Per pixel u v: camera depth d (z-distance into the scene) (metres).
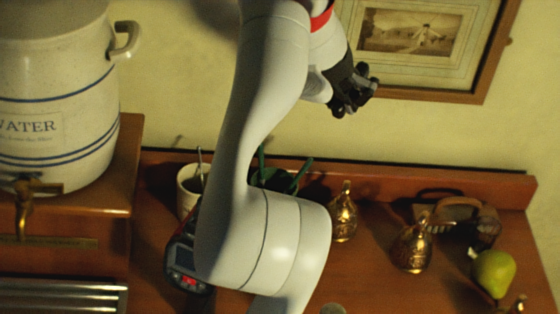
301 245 0.691
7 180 1.133
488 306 1.345
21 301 1.249
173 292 1.297
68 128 1.077
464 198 1.419
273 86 0.761
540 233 1.635
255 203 0.691
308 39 0.815
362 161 1.484
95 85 1.066
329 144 1.453
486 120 1.422
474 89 1.351
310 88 0.977
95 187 1.193
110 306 1.260
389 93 1.347
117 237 1.228
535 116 1.418
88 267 1.276
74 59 1.024
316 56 0.973
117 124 1.177
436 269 1.390
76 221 1.201
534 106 1.402
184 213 1.377
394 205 1.489
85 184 1.181
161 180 1.436
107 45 1.072
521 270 1.409
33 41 0.970
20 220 1.081
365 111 1.401
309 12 0.895
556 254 1.683
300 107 1.392
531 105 1.400
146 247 1.357
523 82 1.364
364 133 1.437
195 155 1.426
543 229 1.627
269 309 0.735
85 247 1.239
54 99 1.032
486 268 1.328
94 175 1.183
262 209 0.689
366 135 1.440
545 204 1.576
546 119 1.423
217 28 1.275
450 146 1.463
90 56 1.042
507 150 1.473
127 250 1.281
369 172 1.443
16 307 1.241
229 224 0.677
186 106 1.385
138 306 1.271
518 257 1.430
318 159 1.478
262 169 1.375
